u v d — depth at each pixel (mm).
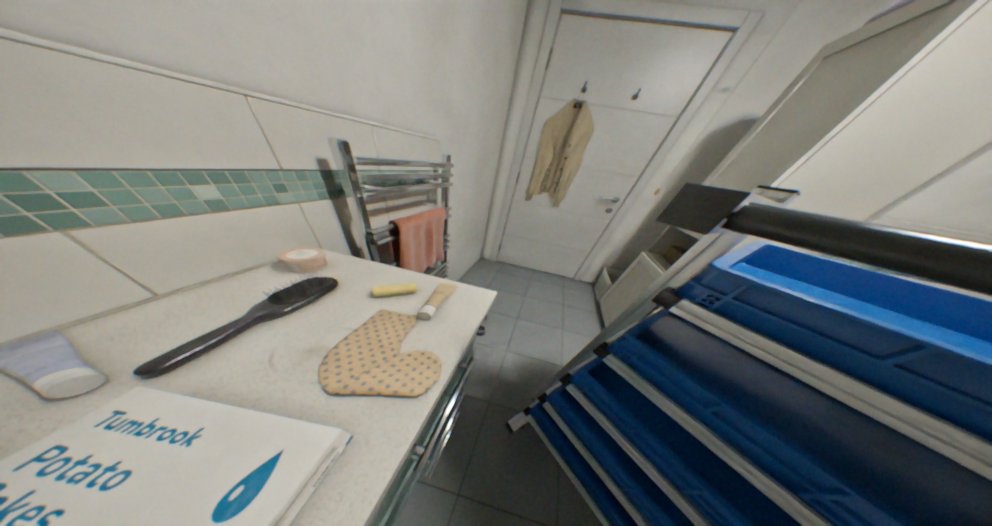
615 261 1900
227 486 141
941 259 104
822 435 294
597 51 1106
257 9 300
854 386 171
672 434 410
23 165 203
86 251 248
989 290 99
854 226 121
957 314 306
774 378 378
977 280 99
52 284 237
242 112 317
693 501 318
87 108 219
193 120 281
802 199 716
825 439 289
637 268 1364
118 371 220
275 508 136
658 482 348
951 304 307
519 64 1203
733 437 263
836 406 343
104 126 230
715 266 228
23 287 223
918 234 109
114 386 209
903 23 548
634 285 1321
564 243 1899
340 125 451
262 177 367
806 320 193
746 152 879
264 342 274
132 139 247
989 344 289
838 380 176
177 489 137
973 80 499
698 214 158
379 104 525
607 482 456
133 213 266
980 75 493
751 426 246
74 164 223
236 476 146
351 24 409
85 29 209
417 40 555
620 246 1794
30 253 220
